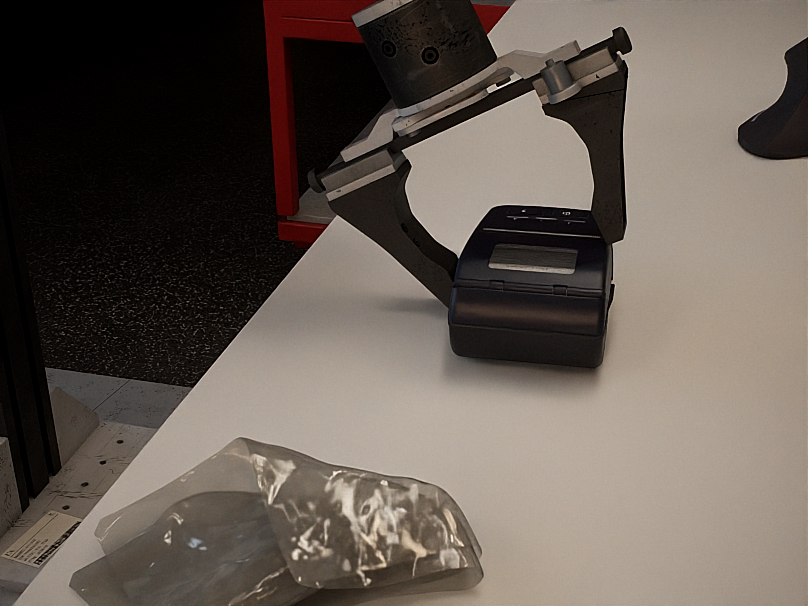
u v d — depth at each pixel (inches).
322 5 74.09
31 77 132.84
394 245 26.20
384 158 25.67
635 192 32.43
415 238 26.30
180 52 142.17
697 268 28.59
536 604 18.89
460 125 36.90
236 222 101.54
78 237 99.41
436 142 35.71
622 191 25.60
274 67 76.79
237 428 23.12
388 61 24.35
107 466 39.55
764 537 20.20
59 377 45.03
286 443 22.68
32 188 108.20
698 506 20.93
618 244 29.74
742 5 47.96
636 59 42.23
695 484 21.46
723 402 23.69
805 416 23.25
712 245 29.63
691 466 21.92
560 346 23.90
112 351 83.71
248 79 133.44
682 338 25.82
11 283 35.48
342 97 128.01
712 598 18.96
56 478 39.02
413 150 35.19
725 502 21.01
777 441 22.55
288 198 80.69
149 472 21.95
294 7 74.64
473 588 19.22
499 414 23.43
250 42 145.25
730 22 45.96
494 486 21.48
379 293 27.71
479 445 22.55
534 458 22.18
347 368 24.94
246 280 92.54
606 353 25.33
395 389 24.23
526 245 25.08
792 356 25.14
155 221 101.90
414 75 24.18
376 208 25.99
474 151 35.07
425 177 33.47
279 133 78.74
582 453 22.30
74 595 19.19
